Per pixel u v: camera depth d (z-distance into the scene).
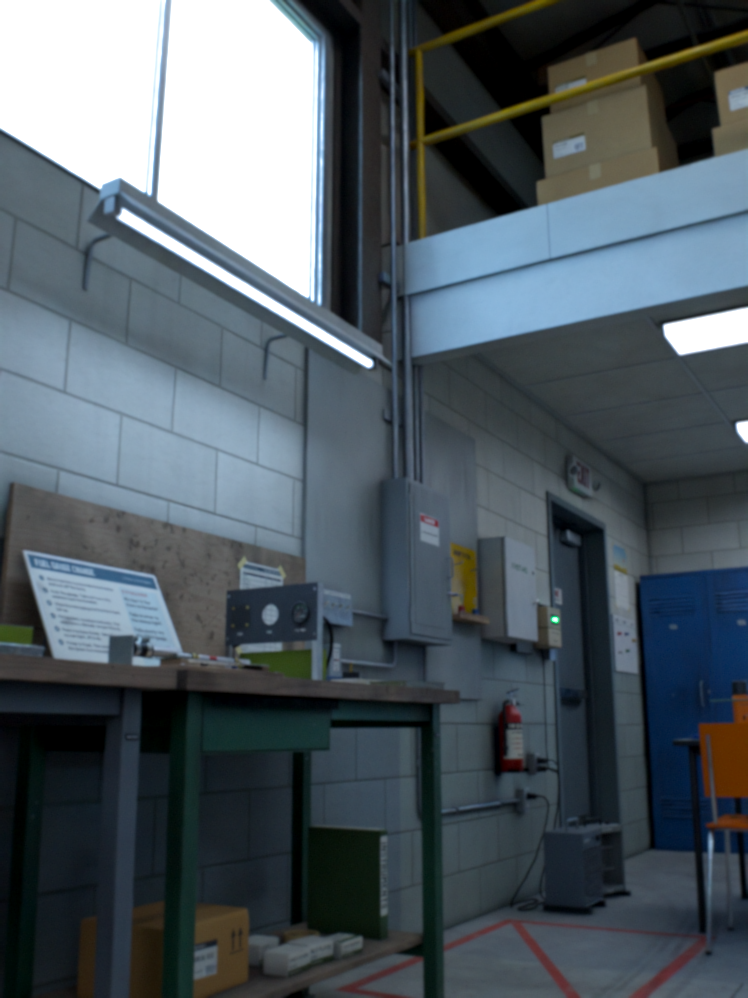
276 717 2.177
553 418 5.735
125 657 2.020
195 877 1.874
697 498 7.110
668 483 7.245
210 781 2.772
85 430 2.530
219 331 3.075
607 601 6.176
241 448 3.098
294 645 3.143
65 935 2.260
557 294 3.772
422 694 2.677
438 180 5.097
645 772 6.474
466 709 4.254
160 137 3.154
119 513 2.544
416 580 3.711
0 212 2.369
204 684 1.912
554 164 4.389
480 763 4.308
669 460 6.724
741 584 6.383
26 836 2.081
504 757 4.398
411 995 2.877
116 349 2.666
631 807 6.120
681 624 6.530
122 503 2.613
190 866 1.867
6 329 2.344
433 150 5.091
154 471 2.737
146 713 1.983
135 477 2.669
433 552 3.863
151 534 2.638
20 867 2.068
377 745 3.579
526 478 5.229
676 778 6.337
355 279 4.038
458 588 4.266
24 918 2.046
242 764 2.904
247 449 3.125
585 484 5.940
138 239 2.437
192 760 1.912
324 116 4.069
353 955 2.449
